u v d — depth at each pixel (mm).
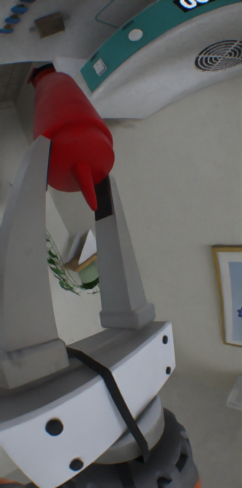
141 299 109
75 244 1121
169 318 962
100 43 206
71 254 1100
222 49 113
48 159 70
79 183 87
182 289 753
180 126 389
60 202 1086
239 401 645
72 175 96
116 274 104
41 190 63
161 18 72
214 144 362
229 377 890
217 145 358
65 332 1198
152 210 631
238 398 660
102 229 113
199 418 917
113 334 90
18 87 677
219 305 647
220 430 722
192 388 1234
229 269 521
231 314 607
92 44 203
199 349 937
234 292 549
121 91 231
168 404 1171
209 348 860
